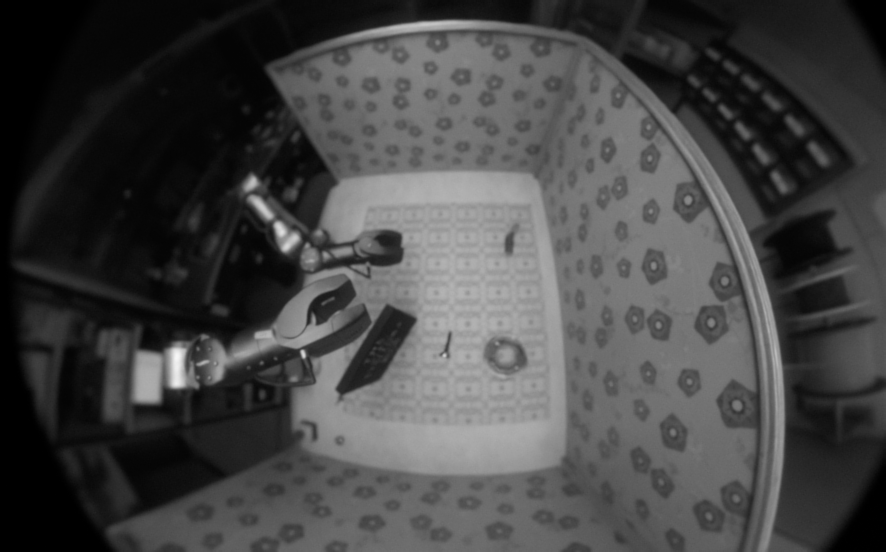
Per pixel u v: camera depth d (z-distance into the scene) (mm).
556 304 759
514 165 948
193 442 870
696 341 215
